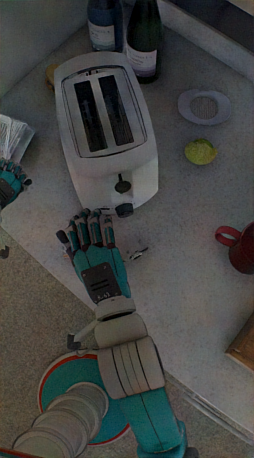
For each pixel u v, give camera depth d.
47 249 0.791
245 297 0.758
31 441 0.614
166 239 0.798
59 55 0.951
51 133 0.878
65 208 0.820
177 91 0.915
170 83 0.922
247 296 0.759
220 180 0.841
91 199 0.728
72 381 1.395
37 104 0.903
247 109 0.900
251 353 0.709
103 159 0.646
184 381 0.704
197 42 0.950
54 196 0.828
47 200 0.825
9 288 1.661
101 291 0.431
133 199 0.751
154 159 0.657
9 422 1.459
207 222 0.810
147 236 0.800
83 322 1.617
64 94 0.701
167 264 0.781
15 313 1.625
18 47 0.847
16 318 1.617
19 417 1.469
